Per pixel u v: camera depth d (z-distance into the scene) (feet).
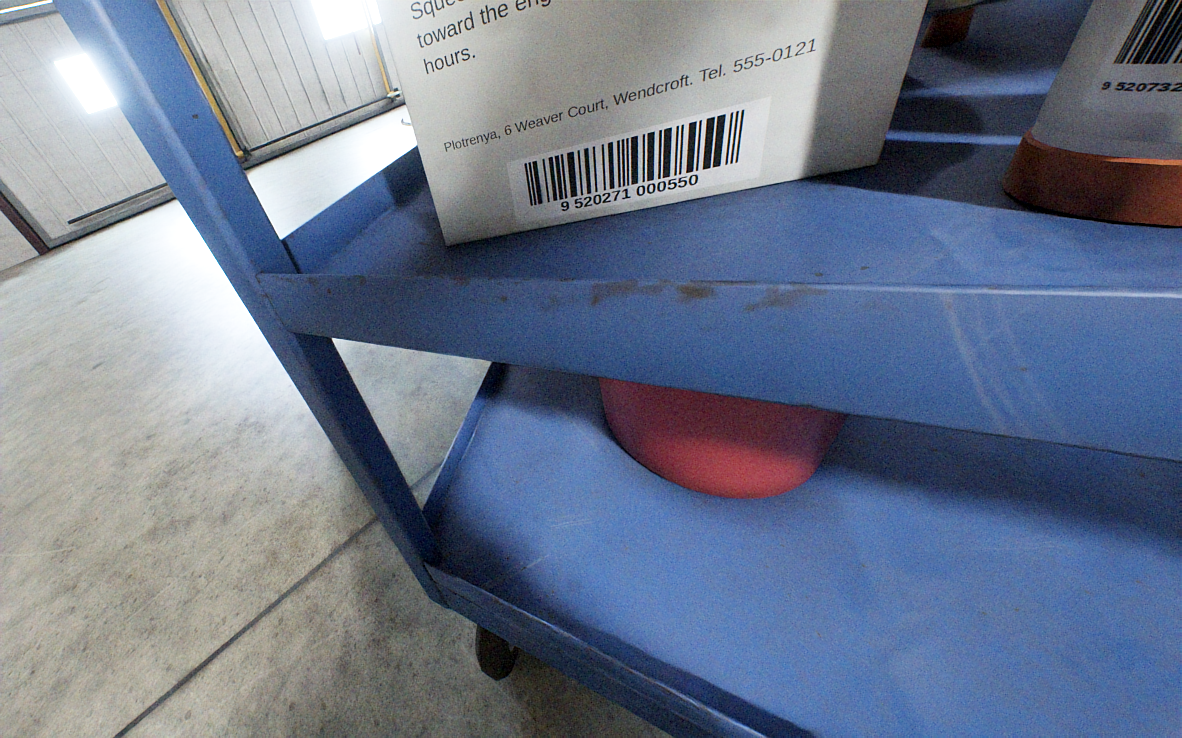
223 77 18.445
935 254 0.397
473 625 1.604
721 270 0.474
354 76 21.592
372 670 1.583
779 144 0.566
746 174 0.596
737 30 0.507
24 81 15.106
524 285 0.393
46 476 3.356
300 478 2.503
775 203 0.556
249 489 2.556
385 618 1.719
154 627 1.997
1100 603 0.802
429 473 2.248
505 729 1.339
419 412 2.661
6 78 14.838
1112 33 0.339
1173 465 0.932
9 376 5.643
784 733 0.788
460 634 1.593
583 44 0.548
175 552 2.329
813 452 1.004
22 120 15.383
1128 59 0.332
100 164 17.014
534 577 1.137
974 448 1.074
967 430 0.278
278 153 20.458
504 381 1.803
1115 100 0.344
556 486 1.334
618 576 1.080
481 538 1.269
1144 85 0.328
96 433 3.679
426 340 0.524
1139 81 0.330
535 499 1.320
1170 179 0.333
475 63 0.588
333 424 0.850
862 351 0.280
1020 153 0.420
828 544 1.003
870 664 0.827
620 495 1.249
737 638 0.916
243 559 2.158
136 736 1.640
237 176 0.619
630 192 0.645
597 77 0.566
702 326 0.327
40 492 3.198
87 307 7.443
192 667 1.791
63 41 15.344
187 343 4.723
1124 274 0.322
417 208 1.029
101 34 0.478
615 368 0.397
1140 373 0.219
